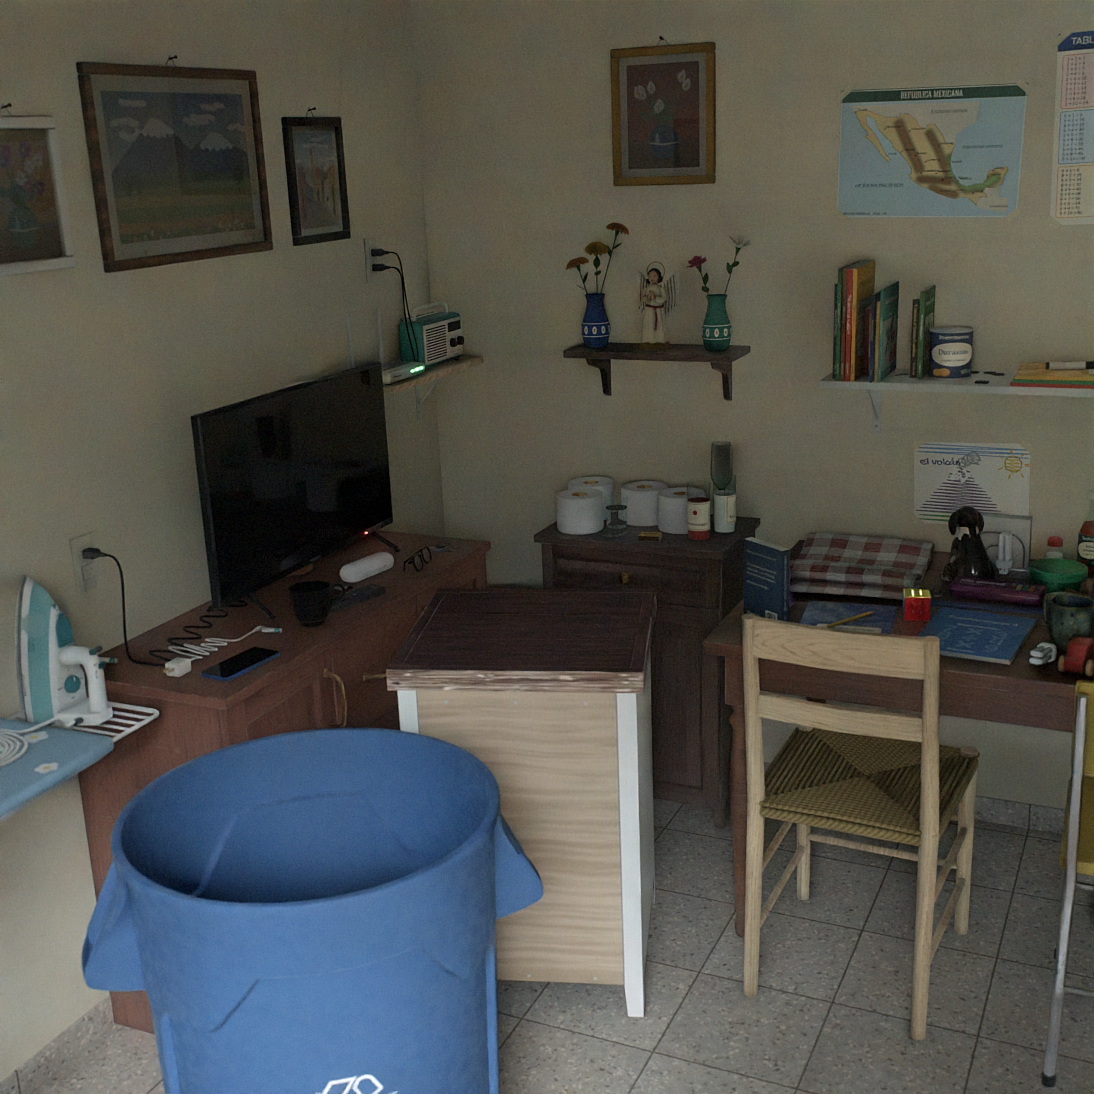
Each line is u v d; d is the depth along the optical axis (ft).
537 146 12.203
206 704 8.590
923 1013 9.270
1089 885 9.846
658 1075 9.061
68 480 9.007
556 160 12.164
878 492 11.770
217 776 8.082
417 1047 6.980
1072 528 11.184
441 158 12.626
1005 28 10.395
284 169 10.841
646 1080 9.018
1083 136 10.370
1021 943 10.358
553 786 9.217
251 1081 6.826
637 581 11.786
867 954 10.286
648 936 10.619
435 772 8.140
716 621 11.557
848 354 10.841
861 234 11.240
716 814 12.169
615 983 9.593
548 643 9.416
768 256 11.608
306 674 9.370
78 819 9.364
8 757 7.474
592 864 9.348
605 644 9.354
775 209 11.476
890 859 11.595
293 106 10.882
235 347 10.464
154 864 7.690
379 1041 6.835
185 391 9.983
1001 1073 8.969
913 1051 9.204
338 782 8.386
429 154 12.665
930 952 9.203
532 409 12.944
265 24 10.482
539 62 11.984
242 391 10.586
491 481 13.348
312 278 11.304
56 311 8.793
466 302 12.925
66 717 8.141
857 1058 9.154
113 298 9.243
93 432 9.176
